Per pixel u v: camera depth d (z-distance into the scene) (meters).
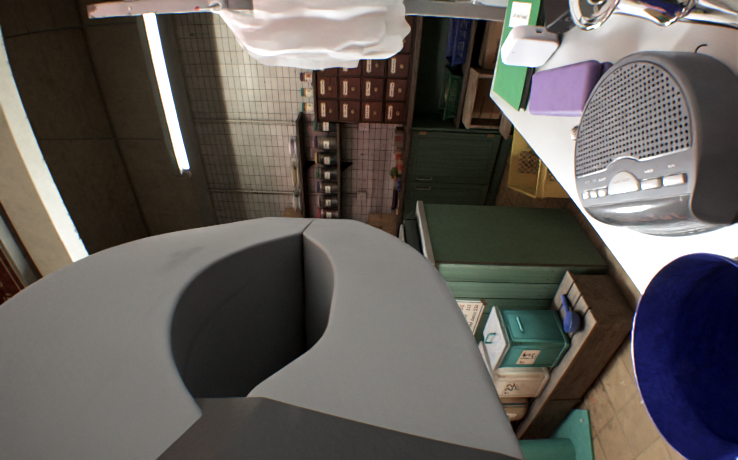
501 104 0.743
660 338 0.189
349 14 0.760
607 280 1.609
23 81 2.151
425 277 0.056
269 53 0.813
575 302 1.548
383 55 0.825
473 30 2.409
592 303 1.497
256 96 3.031
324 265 0.068
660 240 0.318
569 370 1.615
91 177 2.942
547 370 1.726
